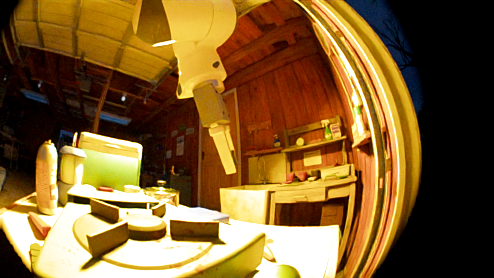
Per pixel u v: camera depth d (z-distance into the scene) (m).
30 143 2.754
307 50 1.431
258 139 1.884
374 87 0.251
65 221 0.092
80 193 0.201
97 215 0.156
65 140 3.903
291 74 1.637
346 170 0.699
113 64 1.612
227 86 2.538
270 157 1.681
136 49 1.373
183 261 0.090
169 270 0.075
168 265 0.081
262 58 2.043
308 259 0.114
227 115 0.293
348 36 0.307
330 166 1.025
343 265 0.304
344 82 0.718
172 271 0.074
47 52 1.107
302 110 1.466
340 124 1.024
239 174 1.968
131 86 4.411
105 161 0.631
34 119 3.067
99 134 5.301
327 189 0.708
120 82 4.133
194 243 0.132
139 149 0.785
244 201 1.191
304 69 1.484
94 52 1.305
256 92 2.057
